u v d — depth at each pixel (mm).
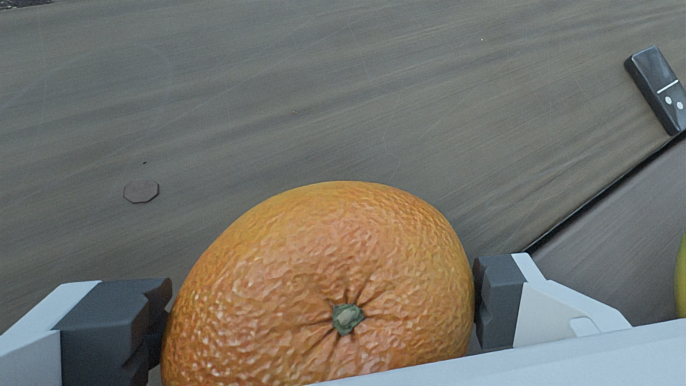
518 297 104
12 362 61
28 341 63
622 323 92
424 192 145
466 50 175
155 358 82
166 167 113
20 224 97
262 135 127
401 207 97
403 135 149
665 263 189
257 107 129
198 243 111
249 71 131
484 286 105
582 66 205
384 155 143
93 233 102
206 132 120
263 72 133
